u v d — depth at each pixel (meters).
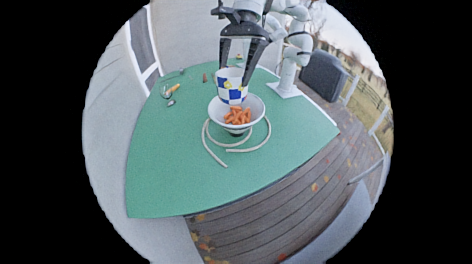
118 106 0.381
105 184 0.164
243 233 0.696
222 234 0.687
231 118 0.422
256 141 0.437
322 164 1.087
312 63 2.006
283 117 0.527
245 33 0.171
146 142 0.430
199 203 0.285
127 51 0.382
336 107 1.913
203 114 0.544
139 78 0.666
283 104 0.598
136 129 0.490
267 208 0.848
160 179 0.324
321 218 0.670
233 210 0.848
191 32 1.233
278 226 0.715
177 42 1.265
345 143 1.257
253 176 0.347
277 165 0.369
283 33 0.491
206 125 0.480
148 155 0.385
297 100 0.634
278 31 0.494
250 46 0.186
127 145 0.433
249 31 0.162
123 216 0.177
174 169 0.356
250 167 0.368
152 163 0.362
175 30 1.072
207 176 0.347
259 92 0.676
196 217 0.781
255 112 0.399
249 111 0.411
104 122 0.249
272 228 0.710
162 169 0.351
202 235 0.664
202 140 0.431
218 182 0.334
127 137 0.449
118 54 0.275
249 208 0.858
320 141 0.427
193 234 0.656
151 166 0.353
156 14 0.626
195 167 0.366
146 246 0.168
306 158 0.378
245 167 0.369
